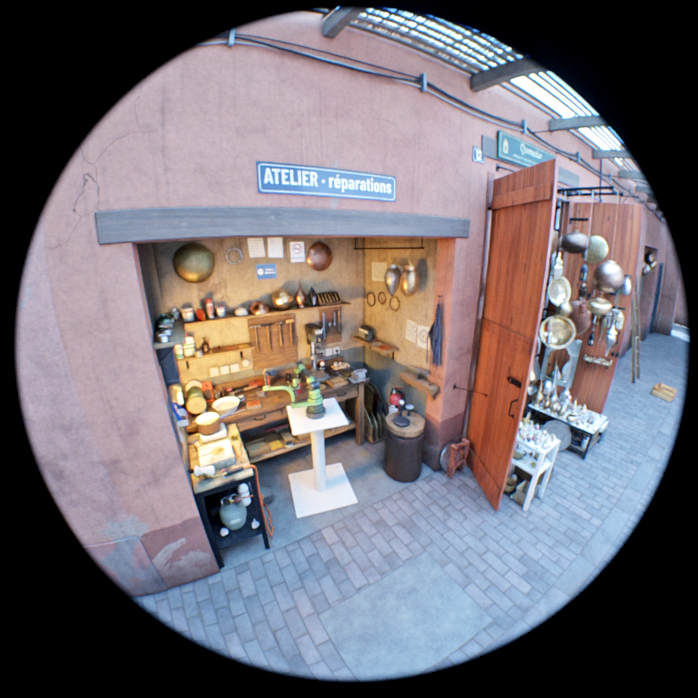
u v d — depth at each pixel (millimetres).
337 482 2867
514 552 2063
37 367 1139
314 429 2326
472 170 2171
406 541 2238
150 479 1556
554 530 2200
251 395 2859
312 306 3087
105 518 1459
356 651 1475
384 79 1622
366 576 1970
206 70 1169
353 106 1582
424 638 1533
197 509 1765
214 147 1306
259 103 1341
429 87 1788
